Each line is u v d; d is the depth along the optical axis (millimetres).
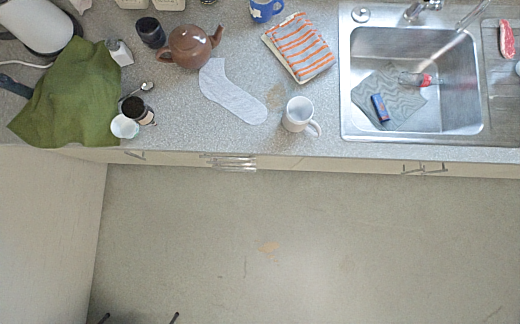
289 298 1631
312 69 864
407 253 1689
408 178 1769
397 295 1646
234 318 1606
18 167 1099
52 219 1291
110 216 1692
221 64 899
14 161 1081
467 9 952
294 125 786
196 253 1665
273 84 893
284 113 793
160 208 1706
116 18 923
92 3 931
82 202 1507
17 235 1109
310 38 886
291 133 867
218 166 1241
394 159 869
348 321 1616
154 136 856
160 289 1626
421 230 1714
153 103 875
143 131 858
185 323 1597
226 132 863
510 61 928
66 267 1401
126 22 921
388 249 1690
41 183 1217
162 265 1649
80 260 1510
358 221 1716
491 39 941
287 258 1670
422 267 1676
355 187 1752
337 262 1672
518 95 908
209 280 1640
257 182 1745
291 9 942
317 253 1678
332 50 918
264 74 899
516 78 918
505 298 1656
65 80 801
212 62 900
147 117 739
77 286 1496
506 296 1658
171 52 812
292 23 915
